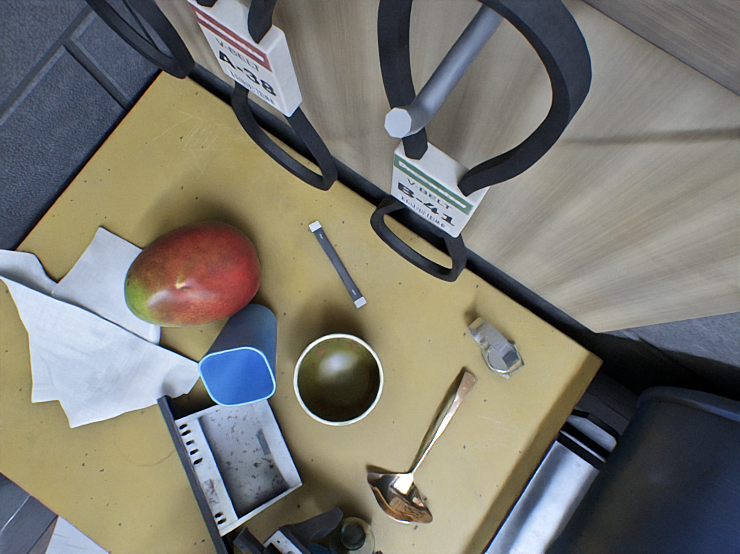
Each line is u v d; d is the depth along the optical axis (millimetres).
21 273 604
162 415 558
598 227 369
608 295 464
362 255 613
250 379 544
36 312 580
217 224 529
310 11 357
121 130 634
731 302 349
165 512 573
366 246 615
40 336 583
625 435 547
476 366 595
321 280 609
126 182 625
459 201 304
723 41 182
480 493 576
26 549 1419
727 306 356
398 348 598
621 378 715
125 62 681
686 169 264
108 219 619
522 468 580
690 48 191
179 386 586
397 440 584
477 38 164
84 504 575
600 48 231
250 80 350
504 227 473
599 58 236
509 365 559
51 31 569
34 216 706
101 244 612
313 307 604
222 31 306
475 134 361
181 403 589
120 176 626
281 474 551
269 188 624
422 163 300
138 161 628
